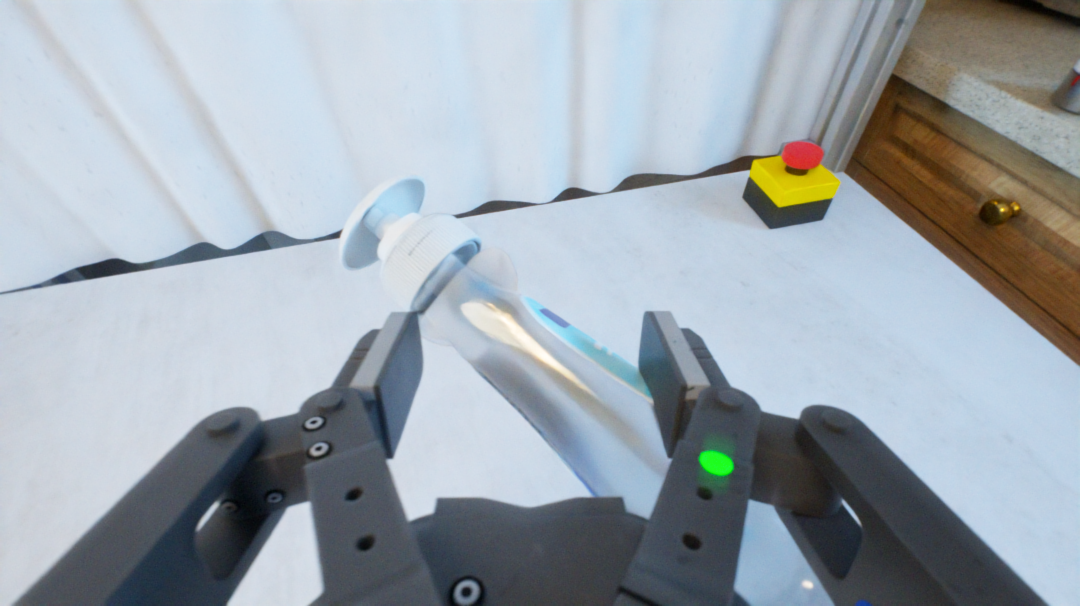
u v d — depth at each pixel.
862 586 0.077
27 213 0.523
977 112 0.588
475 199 0.608
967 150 0.641
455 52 0.483
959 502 0.339
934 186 0.689
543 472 0.371
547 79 0.507
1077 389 0.393
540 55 0.485
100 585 0.063
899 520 0.072
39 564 0.346
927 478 0.351
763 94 0.601
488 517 0.074
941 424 0.379
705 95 0.561
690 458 0.077
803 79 0.586
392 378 0.113
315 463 0.076
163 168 0.510
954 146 0.657
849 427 0.088
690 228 0.563
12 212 0.517
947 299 0.466
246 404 0.430
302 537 0.348
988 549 0.068
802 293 0.483
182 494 0.077
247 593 0.325
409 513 0.356
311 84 0.490
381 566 0.061
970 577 0.064
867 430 0.089
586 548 0.069
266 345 0.477
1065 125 0.503
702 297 0.487
